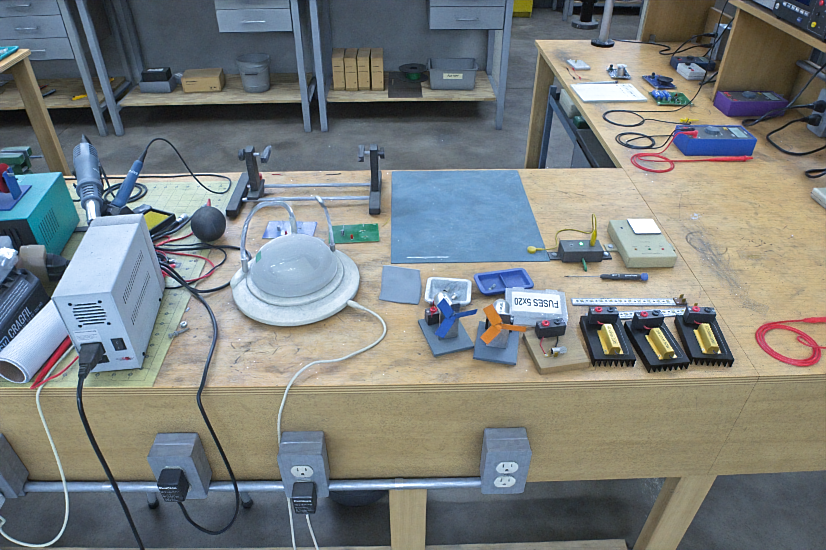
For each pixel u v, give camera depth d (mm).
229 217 1234
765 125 1628
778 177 1379
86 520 1598
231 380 869
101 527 1582
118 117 3597
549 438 951
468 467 994
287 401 882
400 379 871
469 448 962
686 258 1114
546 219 1225
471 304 1007
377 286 1047
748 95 1672
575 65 2008
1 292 904
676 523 1165
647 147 1500
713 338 892
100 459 834
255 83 3686
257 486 986
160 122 3816
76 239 1165
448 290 1021
